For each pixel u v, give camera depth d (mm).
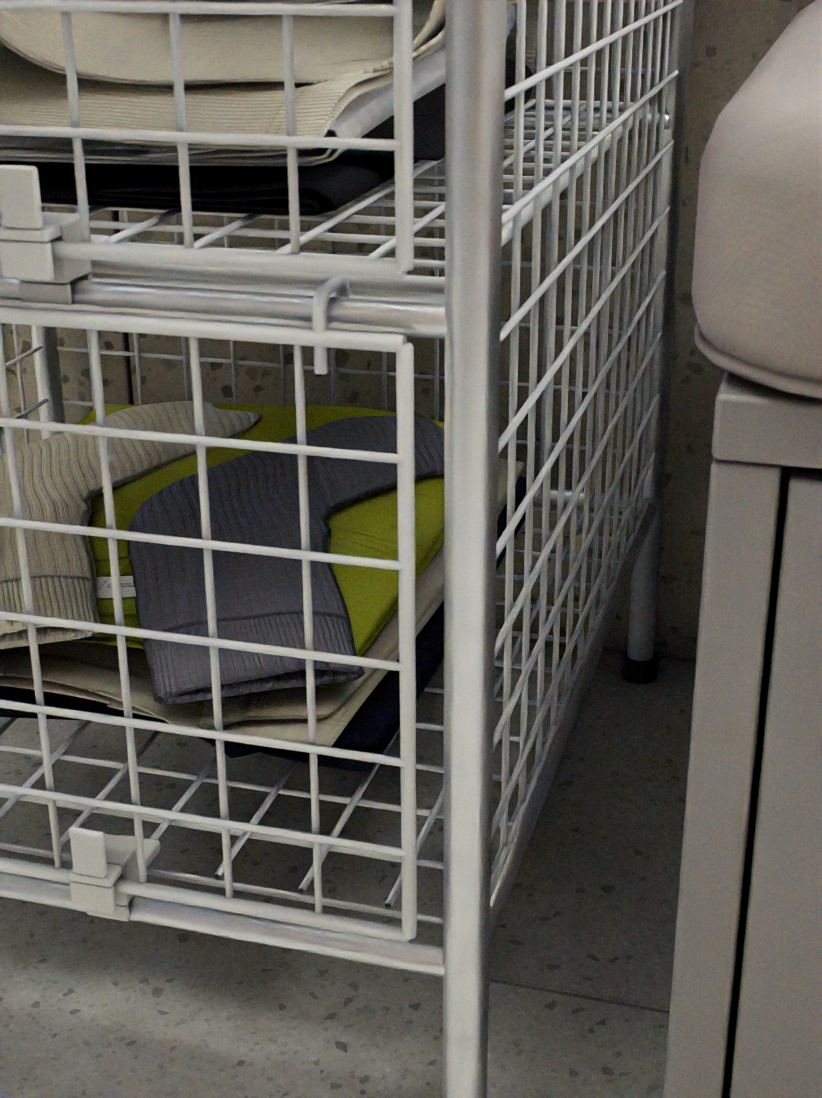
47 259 439
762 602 409
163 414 860
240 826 503
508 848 565
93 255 440
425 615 684
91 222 538
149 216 948
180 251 432
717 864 443
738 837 438
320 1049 641
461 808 482
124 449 812
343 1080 624
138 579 675
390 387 946
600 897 736
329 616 639
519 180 472
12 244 440
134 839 545
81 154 432
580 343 614
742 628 413
